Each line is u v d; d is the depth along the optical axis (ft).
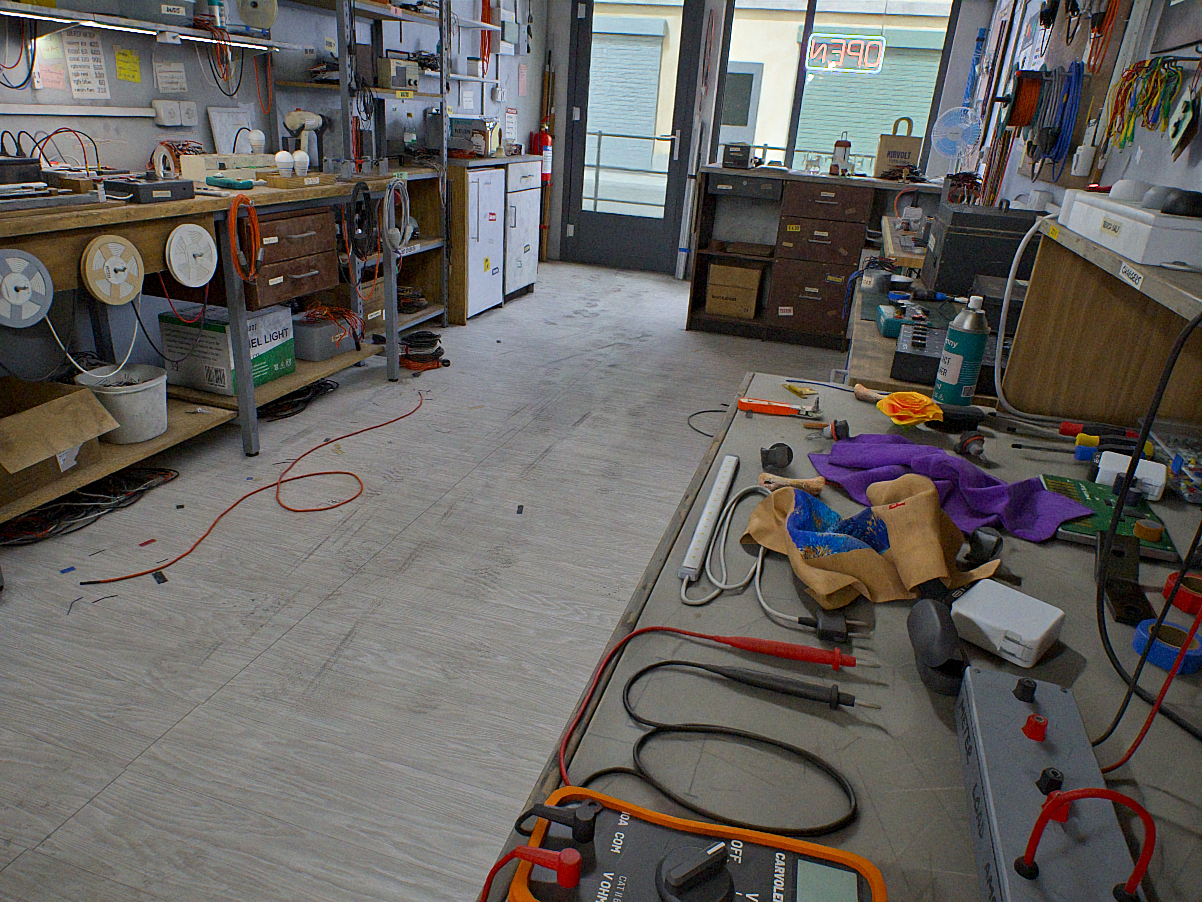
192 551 7.363
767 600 2.420
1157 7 6.731
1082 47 8.792
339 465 9.269
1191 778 1.853
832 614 2.297
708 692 2.014
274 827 4.684
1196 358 3.906
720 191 15.077
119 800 4.783
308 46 12.160
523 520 8.350
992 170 12.967
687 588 2.451
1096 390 4.083
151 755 5.117
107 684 5.684
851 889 1.361
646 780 1.730
